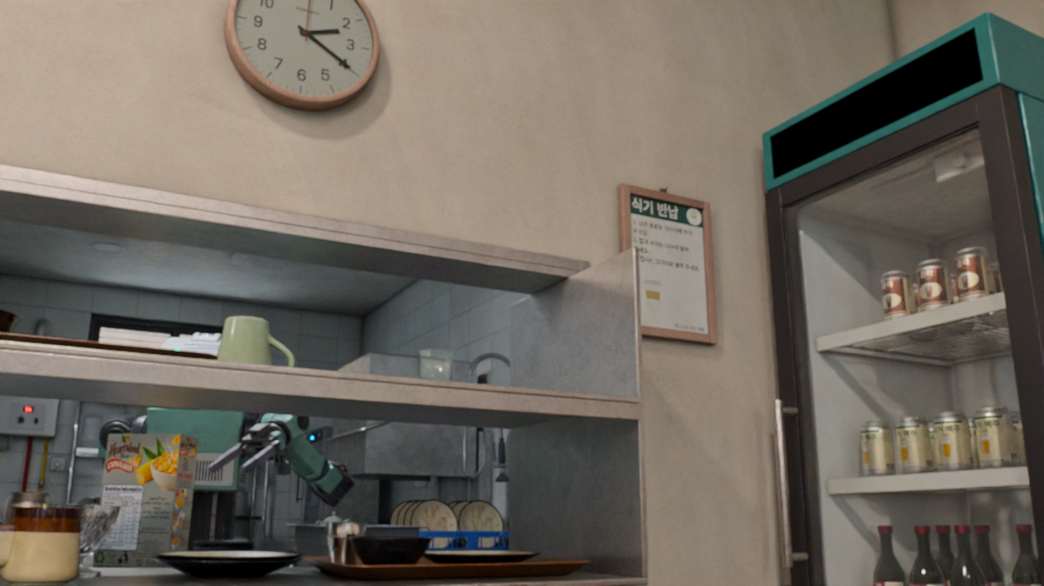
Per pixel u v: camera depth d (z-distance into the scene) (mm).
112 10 1416
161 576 1292
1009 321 1406
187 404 1509
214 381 1137
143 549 1772
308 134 1535
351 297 6291
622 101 1908
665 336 1790
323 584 1197
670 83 1992
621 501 1462
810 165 1868
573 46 1877
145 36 1433
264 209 1459
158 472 1811
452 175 1657
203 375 1132
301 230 1481
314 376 1204
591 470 1558
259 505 6173
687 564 1709
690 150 1973
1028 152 1476
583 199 1794
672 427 1768
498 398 1332
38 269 5609
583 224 1779
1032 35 1574
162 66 1435
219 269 5600
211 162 1439
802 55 2249
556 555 1629
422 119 1654
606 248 1793
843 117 1797
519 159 1740
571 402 1393
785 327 1871
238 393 1370
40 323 5647
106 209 1354
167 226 1434
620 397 1440
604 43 1923
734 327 1913
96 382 1273
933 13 2349
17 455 5513
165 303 6183
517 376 1868
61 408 5702
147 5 1446
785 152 1942
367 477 4778
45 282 5830
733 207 1997
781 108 2159
